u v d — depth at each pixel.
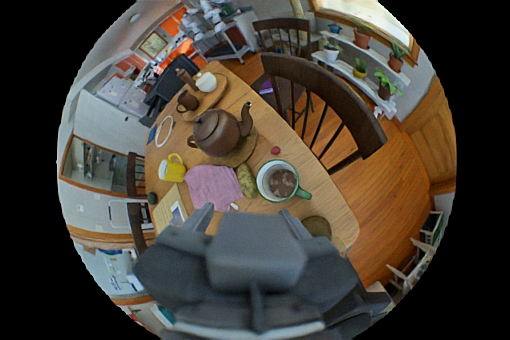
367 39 0.292
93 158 1.136
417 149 0.502
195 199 0.400
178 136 0.552
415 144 0.518
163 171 0.421
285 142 0.340
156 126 0.736
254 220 0.053
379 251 0.529
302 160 0.311
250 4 0.832
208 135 0.273
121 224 0.795
